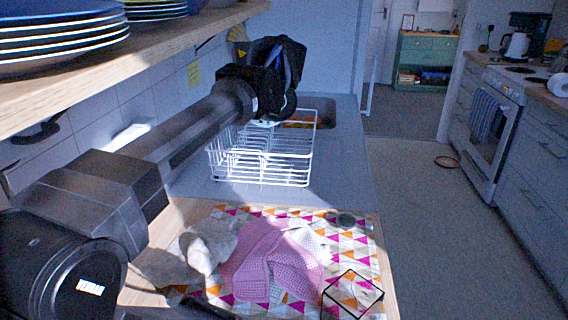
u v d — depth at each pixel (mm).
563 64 2290
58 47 254
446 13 4743
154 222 866
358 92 1861
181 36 480
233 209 916
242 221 850
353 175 1083
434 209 2437
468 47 2973
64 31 271
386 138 3491
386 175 2846
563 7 2641
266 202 948
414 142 3424
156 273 683
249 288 678
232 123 390
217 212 904
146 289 682
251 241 738
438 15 4765
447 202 2516
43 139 367
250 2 1072
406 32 4699
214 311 448
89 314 212
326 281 704
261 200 956
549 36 2786
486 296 1776
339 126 1436
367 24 1696
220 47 1411
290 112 480
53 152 570
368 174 1090
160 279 675
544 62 2560
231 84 365
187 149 298
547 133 1850
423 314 1676
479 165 2543
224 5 884
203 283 695
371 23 4910
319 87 1872
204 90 1258
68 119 599
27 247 200
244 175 1088
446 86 4895
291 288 666
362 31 1714
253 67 397
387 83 5275
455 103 3186
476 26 2900
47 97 255
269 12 1720
